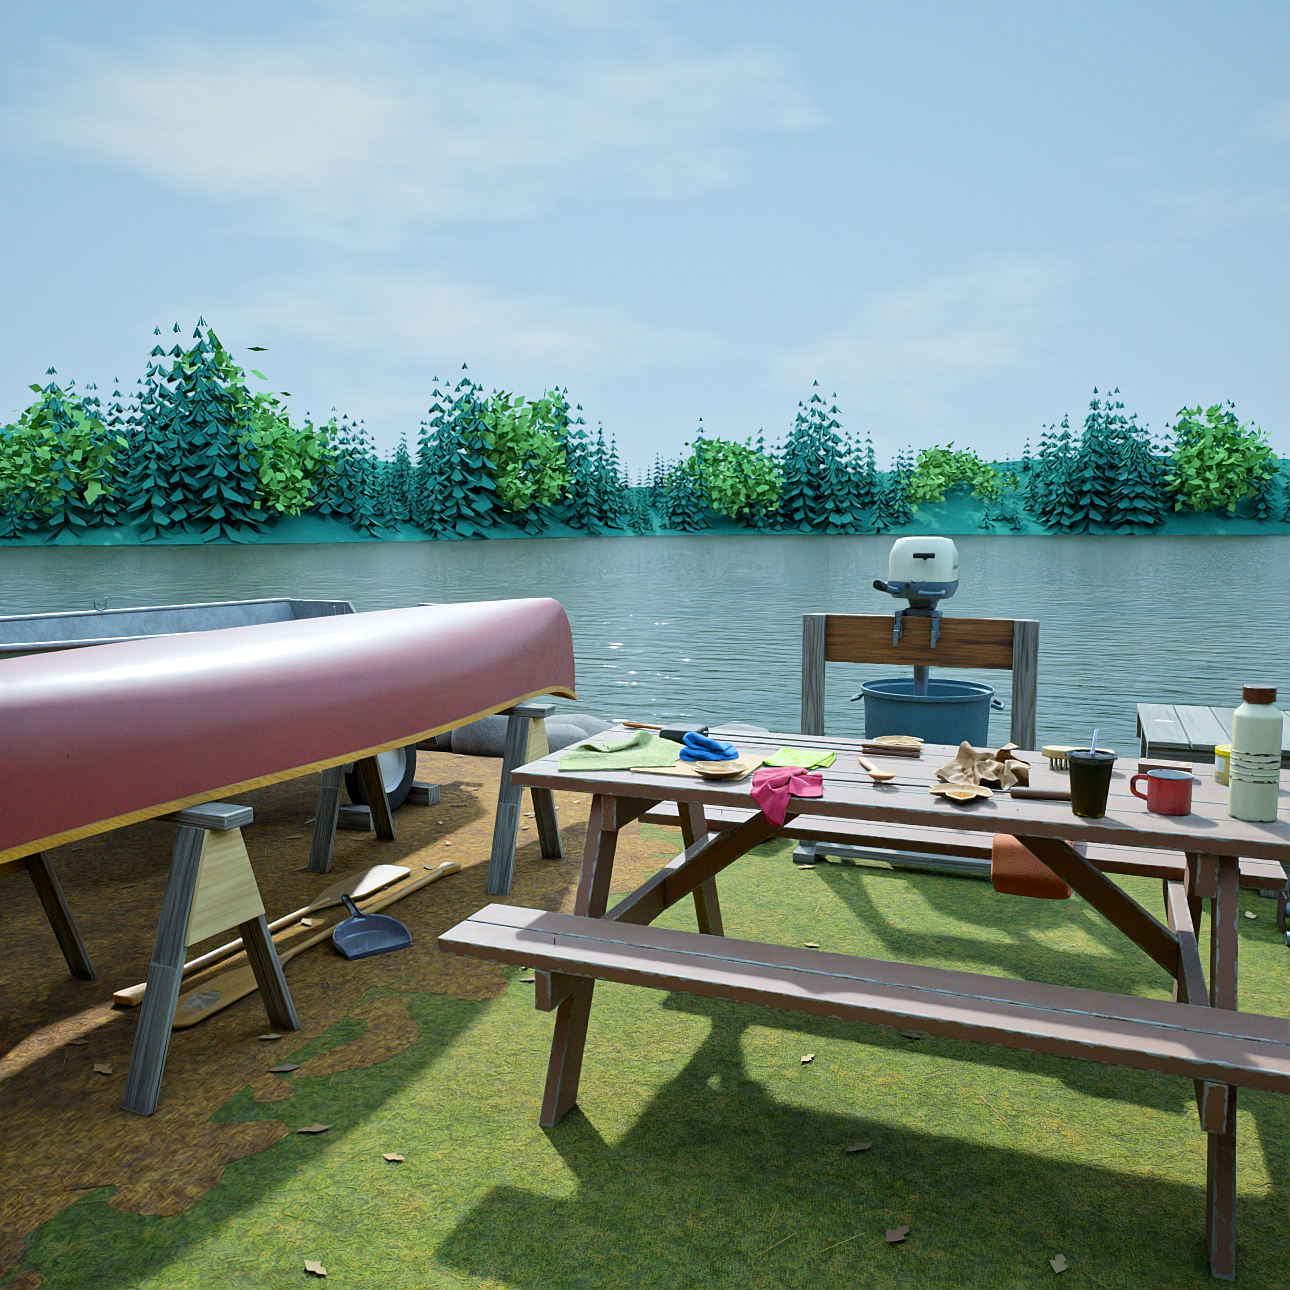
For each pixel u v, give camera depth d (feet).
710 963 7.606
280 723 9.710
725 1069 9.080
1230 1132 6.762
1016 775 8.377
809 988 7.197
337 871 14.250
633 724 10.759
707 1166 7.716
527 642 14.607
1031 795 8.019
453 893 13.399
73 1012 10.167
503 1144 7.994
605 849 8.882
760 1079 8.916
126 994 10.305
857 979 7.353
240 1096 8.669
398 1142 8.022
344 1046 9.484
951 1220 7.115
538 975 7.804
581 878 8.724
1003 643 13.758
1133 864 9.826
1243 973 10.984
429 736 11.556
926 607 14.288
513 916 8.513
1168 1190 7.429
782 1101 8.578
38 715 8.058
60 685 8.347
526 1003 10.331
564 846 15.298
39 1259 6.757
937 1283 6.528
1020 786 8.446
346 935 11.947
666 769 8.936
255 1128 8.203
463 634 12.875
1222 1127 6.224
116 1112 8.444
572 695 17.628
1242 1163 7.739
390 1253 6.806
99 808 8.331
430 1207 7.261
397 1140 8.048
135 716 8.608
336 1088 8.788
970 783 8.441
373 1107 8.502
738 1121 8.294
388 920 12.100
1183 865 9.740
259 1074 9.007
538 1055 9.325
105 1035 9.711
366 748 10.635
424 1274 6.615
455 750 21.970
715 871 9.631
